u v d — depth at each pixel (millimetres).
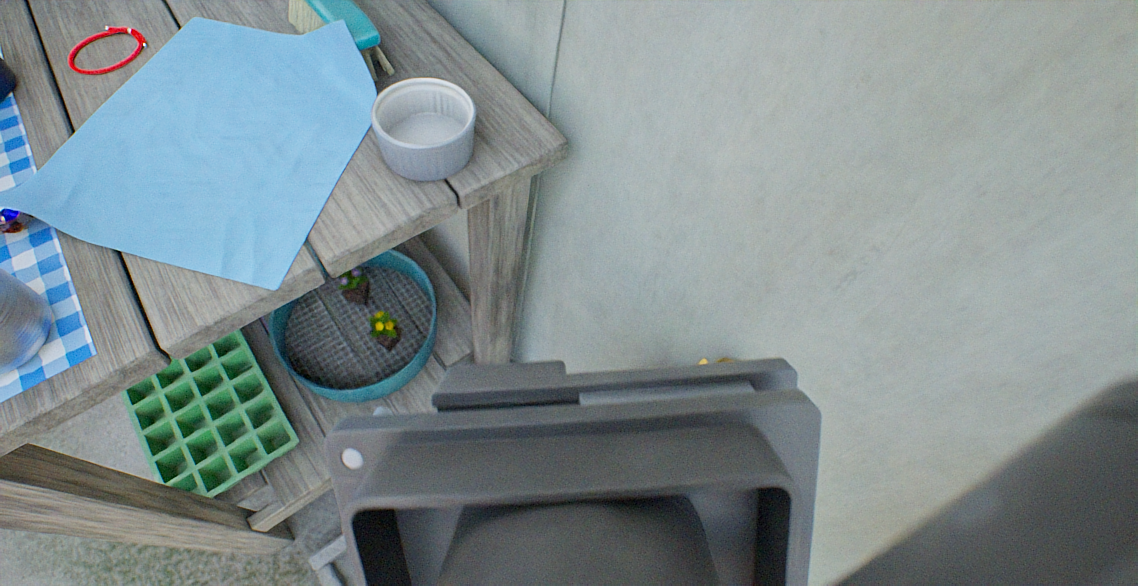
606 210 568
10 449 314
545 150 499
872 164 304
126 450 1033
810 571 604
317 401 923
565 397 122
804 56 304
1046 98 218
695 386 120
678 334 578
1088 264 235
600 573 73
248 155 442
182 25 522
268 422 843
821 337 408
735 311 479
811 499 109
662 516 91
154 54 492
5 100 433
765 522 104
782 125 341
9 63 458
